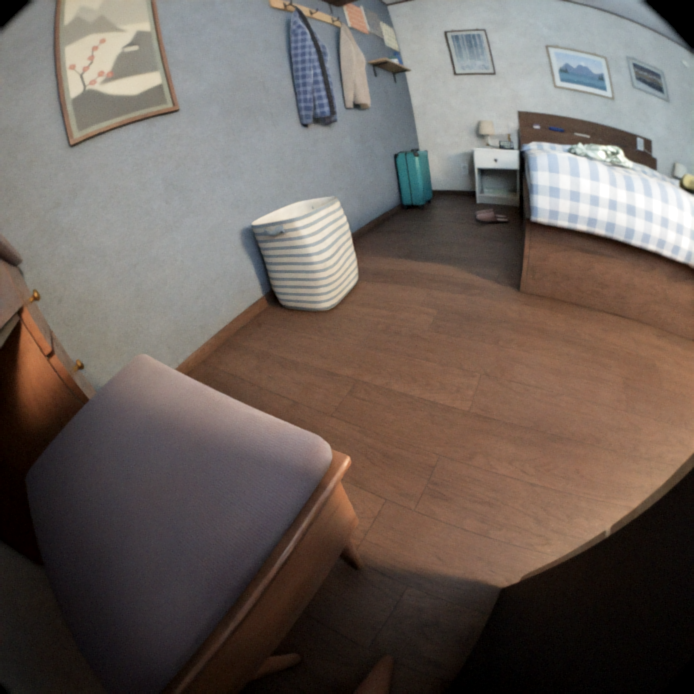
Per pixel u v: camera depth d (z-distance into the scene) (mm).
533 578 260
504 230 1655
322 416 803
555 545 391
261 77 925
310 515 203
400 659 315
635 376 599
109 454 238
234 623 140
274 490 188
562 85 1215
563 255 853
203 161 900
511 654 169
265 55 874
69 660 123
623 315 798
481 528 478
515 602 268
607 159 638
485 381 767
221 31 637
